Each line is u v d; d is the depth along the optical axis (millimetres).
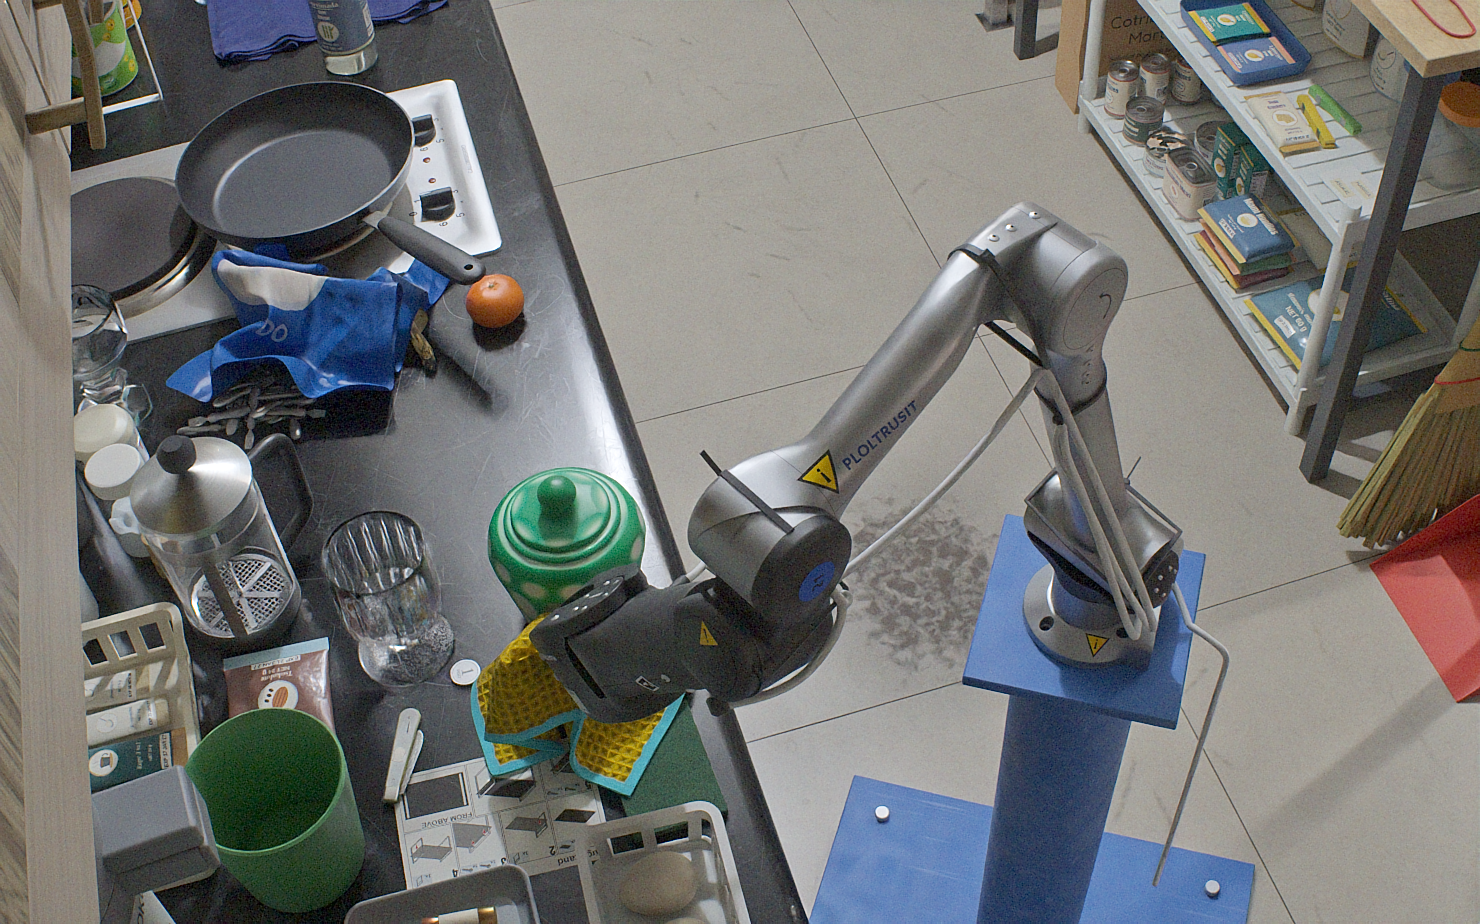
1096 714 1356
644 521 1275
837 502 908
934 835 2106
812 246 2856
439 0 1894
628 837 1189
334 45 1776
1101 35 2859
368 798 1221
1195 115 2926
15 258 566
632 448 1435
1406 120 1960
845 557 913
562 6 3376
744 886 1159
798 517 890
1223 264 2650
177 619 1269
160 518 1200
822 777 2185
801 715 2249
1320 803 2109
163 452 1189
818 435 909
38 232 610
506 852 1185
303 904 1148
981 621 1342
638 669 1027
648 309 2777
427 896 1151
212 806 1145
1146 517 1229
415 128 1718
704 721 1250
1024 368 2643
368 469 1433
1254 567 2364
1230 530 2410
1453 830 2067
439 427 1460
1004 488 2486
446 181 1677
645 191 2975
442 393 1487
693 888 1128
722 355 2698
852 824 2123
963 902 2042
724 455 2559
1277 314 2530
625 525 1243
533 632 1116
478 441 1447
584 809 1206
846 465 902
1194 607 1337
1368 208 2253
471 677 1283
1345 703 2205
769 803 2164
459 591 1342
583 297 1562
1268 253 2587
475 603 1333
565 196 2979
